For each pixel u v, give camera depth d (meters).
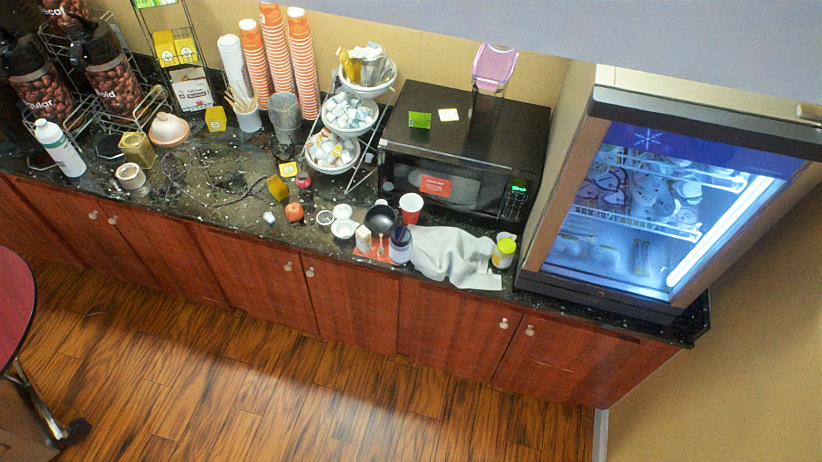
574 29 0.408
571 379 2.020
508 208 1.705
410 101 1.766
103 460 2.166
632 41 0.403
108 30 1.744
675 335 1.590
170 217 1.910
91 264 2.509
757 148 1.007
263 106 2.083
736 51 0.387
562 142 1.326
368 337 2.261
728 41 0.383
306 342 2.490
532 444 2.237
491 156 1.623
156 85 2.012
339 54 1.796
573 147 1.138
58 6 1.781
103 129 2.046
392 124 1.698
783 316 1.187
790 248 1.223
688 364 1.587
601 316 1.622
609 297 1.551
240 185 1.906
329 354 2.457
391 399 2.338
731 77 0.404
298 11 1.727
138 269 2.385
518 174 1.583
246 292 2.242
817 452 0.987
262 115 2.126
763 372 1.210
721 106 1.017
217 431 2.243
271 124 2.097
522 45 0.432
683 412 1.545
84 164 1.918
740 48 0.384
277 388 2.357
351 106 1.821
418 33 1.741
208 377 2.381
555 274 1.554
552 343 1.826
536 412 2.317
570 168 1.185
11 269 1.837
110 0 2.007
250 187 1.901
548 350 1.878
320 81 2.037
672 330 1.599
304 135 2.064
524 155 1.628
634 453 1.825
